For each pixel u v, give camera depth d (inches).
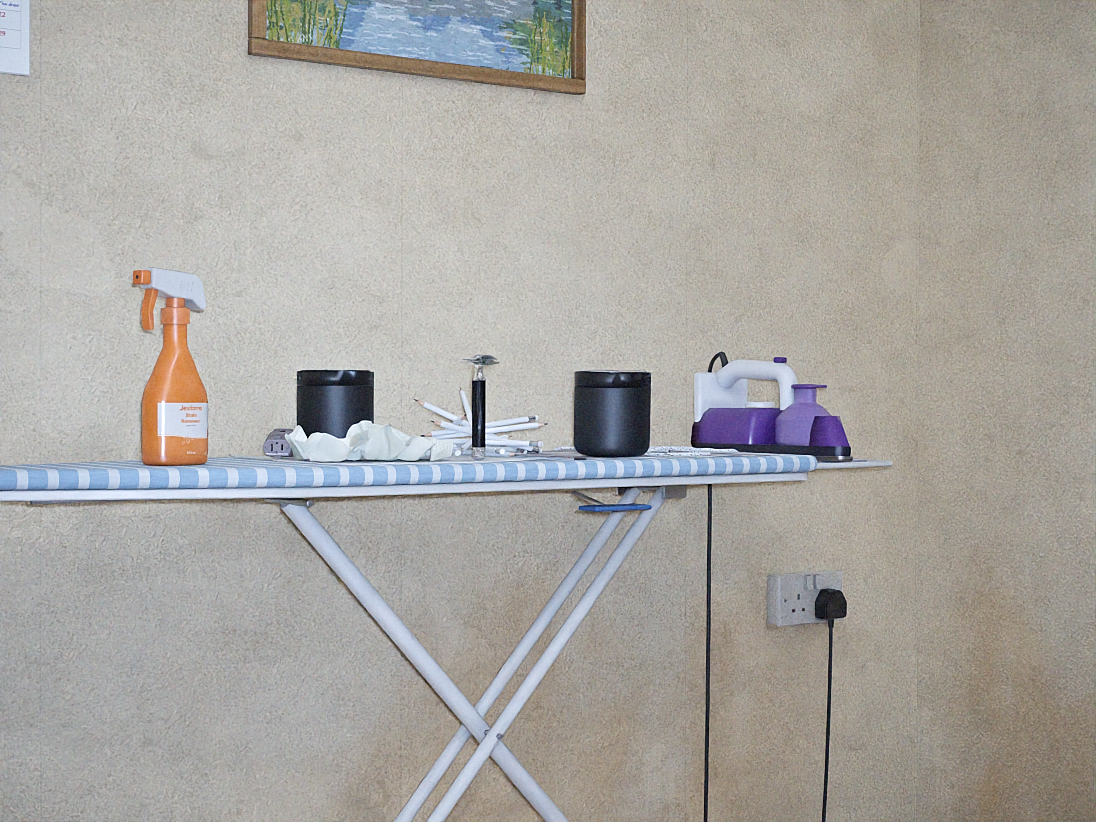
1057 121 115.70
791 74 118.42
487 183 104.58
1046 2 116.39
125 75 91.69
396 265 101.07
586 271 108.79
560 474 86.29
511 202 105.57
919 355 125.54
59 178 89.73
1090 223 113.61
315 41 97.64
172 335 80.82
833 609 117.60
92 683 90.95
